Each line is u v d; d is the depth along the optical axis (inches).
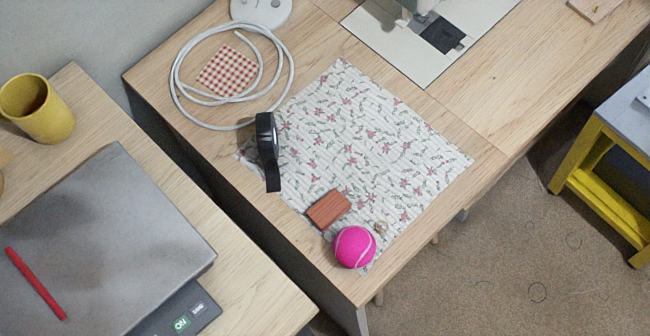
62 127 39.59
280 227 41.77
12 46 38.96
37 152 40.41
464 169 42.30
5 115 37.19
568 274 68.42
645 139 53.74
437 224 41.01
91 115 41.15
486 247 70.27
